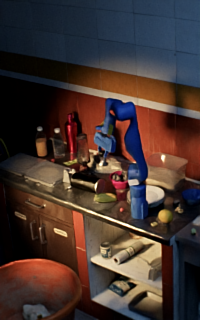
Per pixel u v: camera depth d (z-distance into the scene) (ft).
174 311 12.297
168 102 12.979
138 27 12.730
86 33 13.712
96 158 14.049
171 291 12.074
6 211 14.703
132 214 12.141
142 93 13.340
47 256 14.371
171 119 13.100
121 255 13.201
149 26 12.540
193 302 12.876
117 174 13.216
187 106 12.699
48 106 15.435
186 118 12.833
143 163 11.568
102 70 13.831
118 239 14.103
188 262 11.675
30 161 14.574
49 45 14.604
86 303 14.048
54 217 13.620
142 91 13.319
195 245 11.273
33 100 15.717
